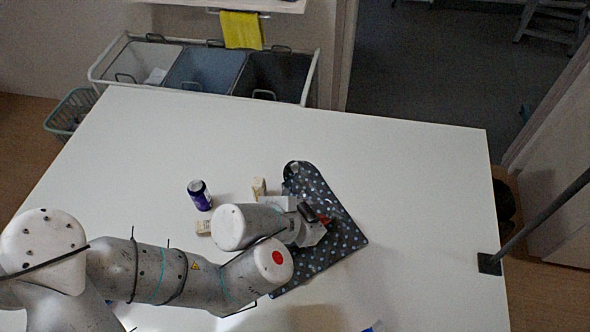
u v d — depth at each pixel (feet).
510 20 9.917
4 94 9.184
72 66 7.324
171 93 4.987
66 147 4.498
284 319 3.162
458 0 10.158
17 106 8.879
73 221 1.623
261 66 5.981
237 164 4.198
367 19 10.268
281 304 3.239
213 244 3.619
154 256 2.056
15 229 1.445
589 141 4.860
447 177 3.941
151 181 4.119
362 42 9.644
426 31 9.795
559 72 8.580
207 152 4.328
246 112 4.691
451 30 9.768
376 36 9.771
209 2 4.343
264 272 2.171
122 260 1.910
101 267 1.835
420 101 8.236
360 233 3.540
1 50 7.835
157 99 4.930
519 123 7.699
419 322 3.087
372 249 3.500
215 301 2.334
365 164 4.102
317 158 4.188
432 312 3.129
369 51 9.403
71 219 1.622
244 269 2.252
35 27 6.647
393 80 8.698
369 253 3.478
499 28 9.722
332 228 3.618
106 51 5.684
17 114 8.705
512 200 5.282
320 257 3.452
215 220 2.386
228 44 4.804
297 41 5.600
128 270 1.916
